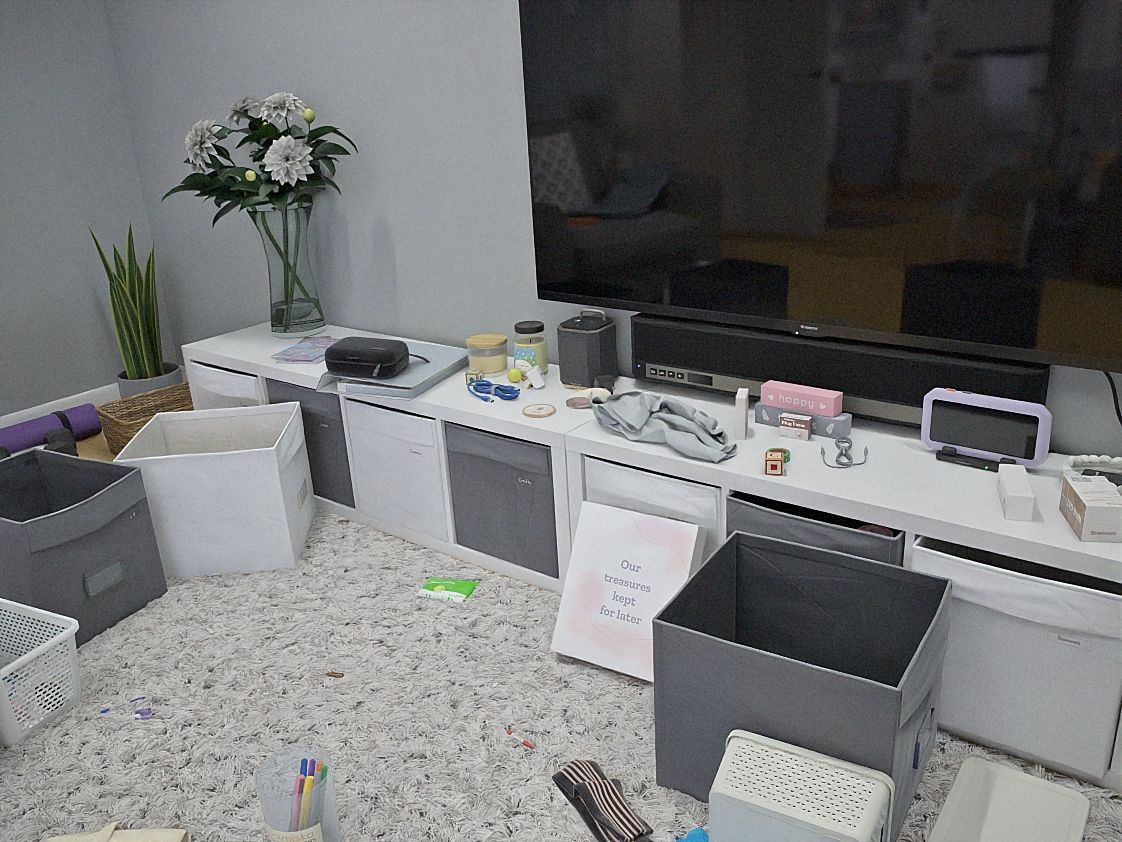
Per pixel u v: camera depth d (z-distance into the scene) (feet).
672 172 6.751
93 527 6.667
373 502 8.276
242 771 5.462
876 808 4.226
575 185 7.299
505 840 4.850
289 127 9.255
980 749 5.319
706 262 6.809
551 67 7.098
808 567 5.461
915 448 6.074
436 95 8.175
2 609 6.392
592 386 7.420
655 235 7.000
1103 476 5.074
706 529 6.091
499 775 5.330
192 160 9.040
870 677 5.479
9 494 7.513
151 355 11.036
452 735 5.659
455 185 8.365
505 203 8.080
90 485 7.421
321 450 8.566
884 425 6.471
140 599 7.224
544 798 5.123
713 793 4.386
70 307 11.076
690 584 5.201
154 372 11.121
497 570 7.549
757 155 6.322
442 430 7.455
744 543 5.645
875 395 6.255
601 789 5.053
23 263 10.585
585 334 7.279
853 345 6.340
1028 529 4.994
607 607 6.169
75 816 5.190
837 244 6.177
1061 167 5.260
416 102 8.341
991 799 4.927
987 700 5.198
